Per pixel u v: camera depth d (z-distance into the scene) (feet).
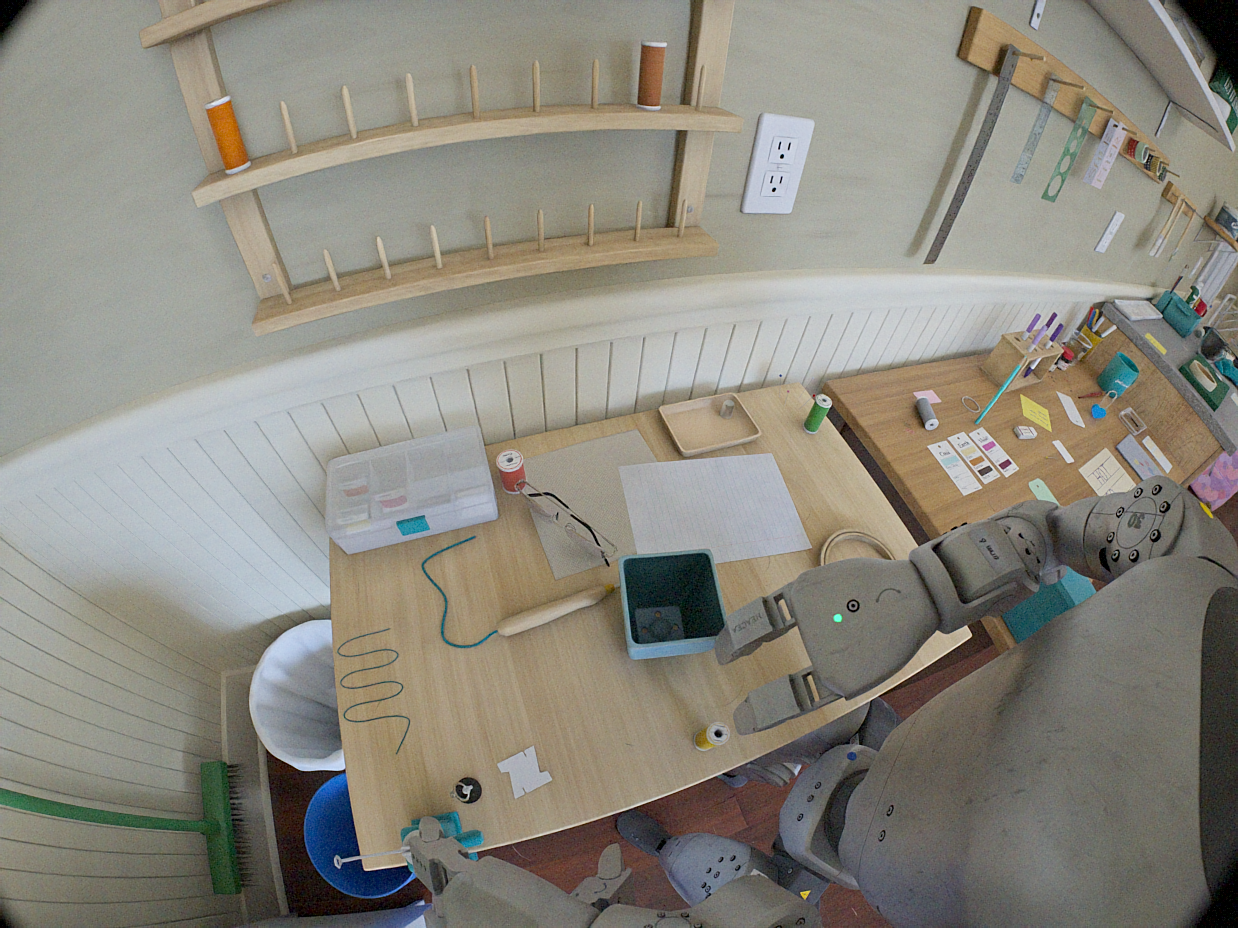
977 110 1.330
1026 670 0.619
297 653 2.654
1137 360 2.623
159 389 1.274
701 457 2.010
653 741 1.333
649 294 1.647
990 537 0.780
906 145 1.438
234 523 1.911
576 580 1.651
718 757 1.304
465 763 1.262
